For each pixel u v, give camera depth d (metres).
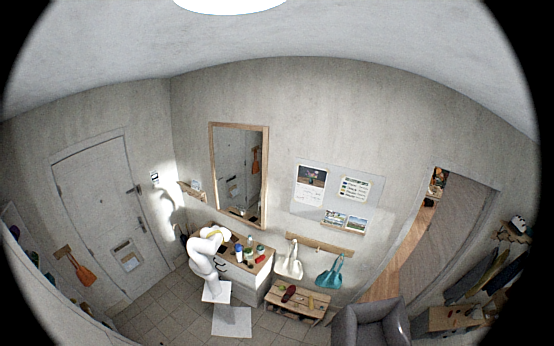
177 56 0.785
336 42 0.573
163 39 0.471
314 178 1.153
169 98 1.627
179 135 1.728
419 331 0.673
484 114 0.348
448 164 0.637
